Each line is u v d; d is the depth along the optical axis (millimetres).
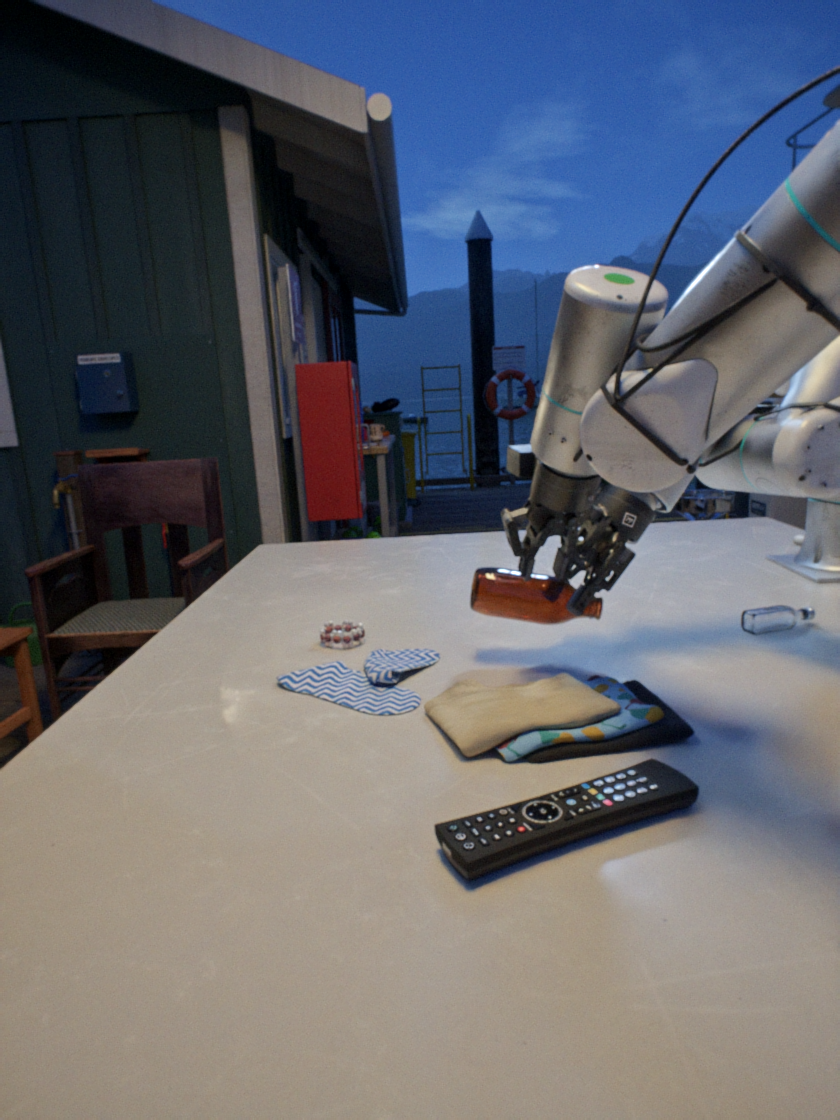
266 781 694
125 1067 398
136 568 2846
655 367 545
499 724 716
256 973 459
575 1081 375
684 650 972
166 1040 414
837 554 1281
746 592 1221
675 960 450
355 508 3364
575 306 689
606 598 1234
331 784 682
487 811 584
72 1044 415
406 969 455
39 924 515
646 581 1327
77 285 3432
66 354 3478
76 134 3281
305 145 3577
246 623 1212
